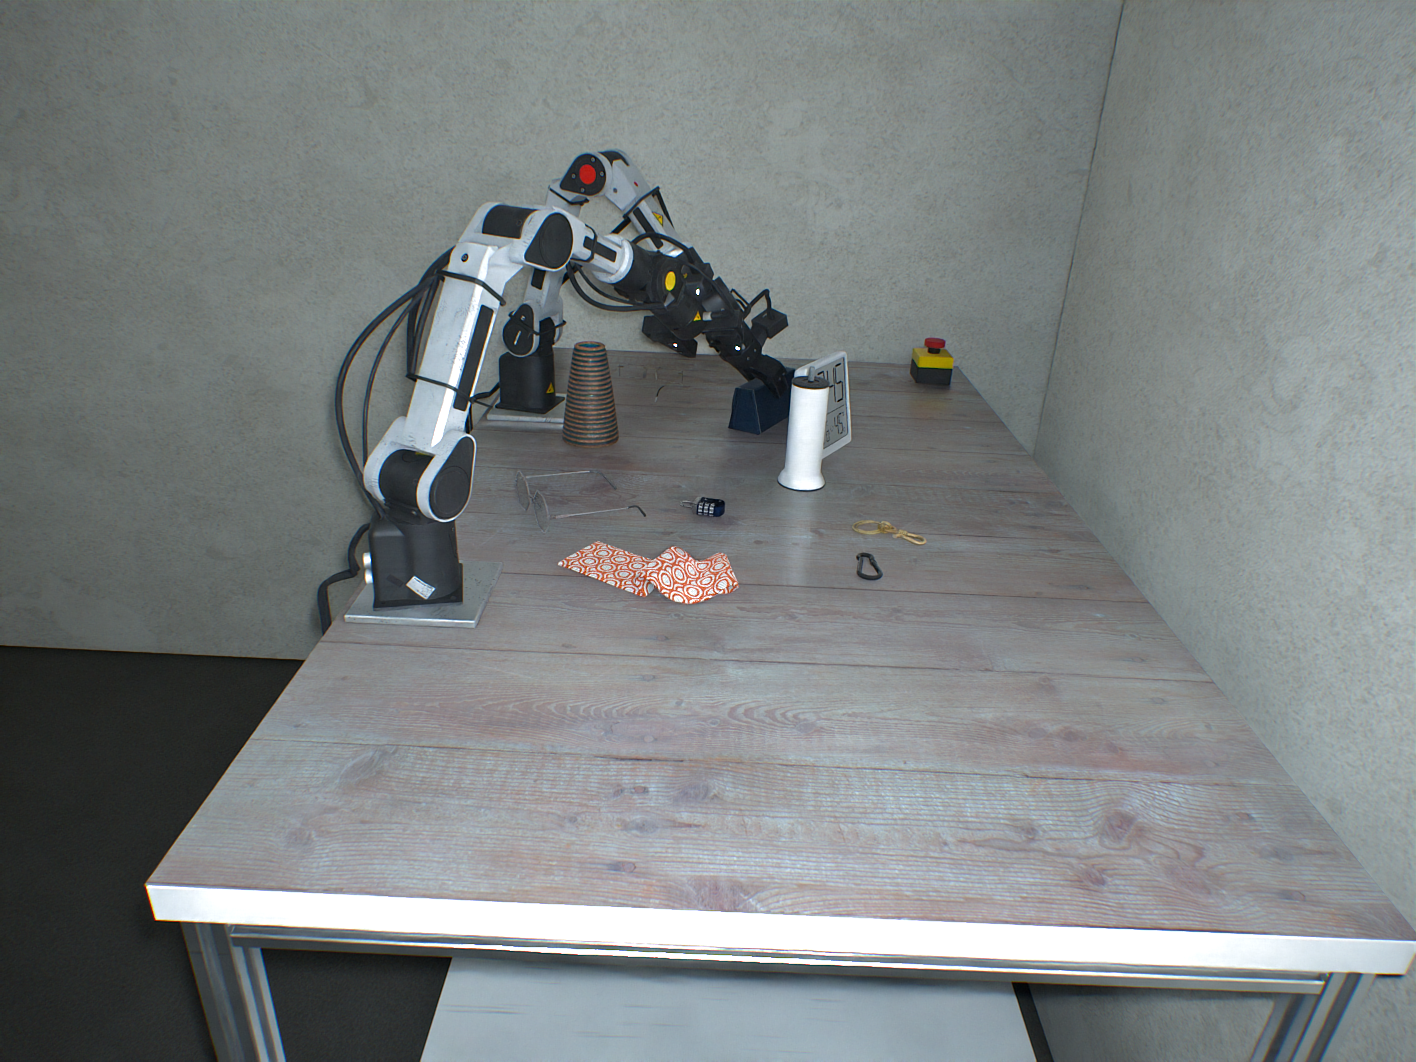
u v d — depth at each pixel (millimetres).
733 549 1166
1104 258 1449
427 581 991
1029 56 1807
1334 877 710
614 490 1316
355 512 2238
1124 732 863
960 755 823
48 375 2107
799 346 2052
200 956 698
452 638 957
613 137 1880
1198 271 1164
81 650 2422
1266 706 984
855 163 1893
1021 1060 1246
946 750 829
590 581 1077
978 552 1188
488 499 1270
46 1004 1517
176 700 2252
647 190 1412
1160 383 1250
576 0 1780
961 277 1985
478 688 881
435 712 846
